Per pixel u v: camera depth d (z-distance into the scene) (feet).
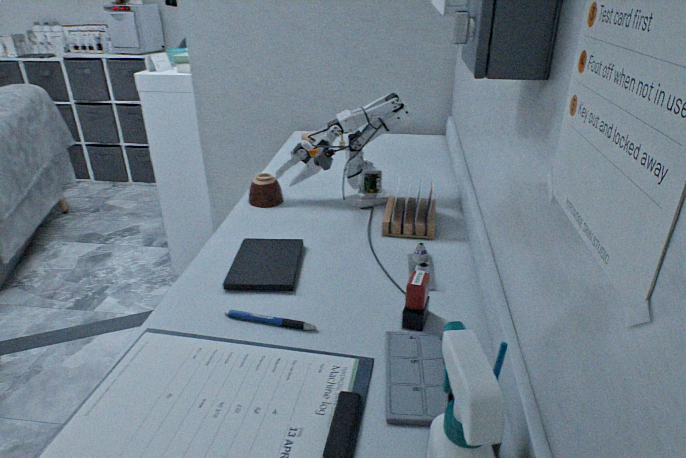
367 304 2.371
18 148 7.770
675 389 0.806
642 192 0.938
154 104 6.746
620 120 1.051
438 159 4.291
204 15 4.895
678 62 0.837
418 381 1.877
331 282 2.546
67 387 5.845
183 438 1.665
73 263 8.434
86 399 1.828
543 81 1.685
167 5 10.732
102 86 10.669
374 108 3.230
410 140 4.808
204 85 5.221
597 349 1.123
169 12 10.794
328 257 2.777
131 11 9.986
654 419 0.865
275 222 3.186
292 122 5.281
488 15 1.560
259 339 2.143
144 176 11.600
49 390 5.803
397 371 1.926
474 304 2.365
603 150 1.132
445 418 1.202
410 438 1.674
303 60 4.970
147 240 9.170
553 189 1.490
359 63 4.912
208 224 7.519
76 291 7.666
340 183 3.795
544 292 1.547
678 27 0.842
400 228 2.964
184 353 2.047
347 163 3.484
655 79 0.911
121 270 8.218
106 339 6.628
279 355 2.033
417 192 3.624
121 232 9.471
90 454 1.611
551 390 1.430
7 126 7.513
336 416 1.712
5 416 5.458
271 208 3.384
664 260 0.860
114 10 9.999
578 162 1.289
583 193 1.242
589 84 1.240
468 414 1.068
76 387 5.844
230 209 5.873
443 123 5.076
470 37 1.674
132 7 9.883
